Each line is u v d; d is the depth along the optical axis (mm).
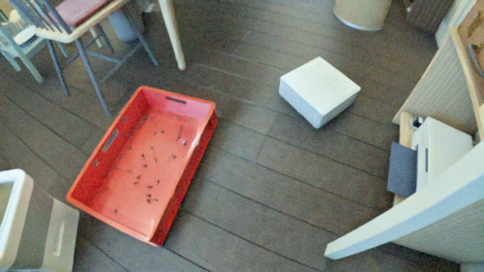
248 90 1213
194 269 755
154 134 1072
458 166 244
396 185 755
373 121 1078
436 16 1429
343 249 611
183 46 1451
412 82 1229
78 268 740
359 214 836
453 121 868
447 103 827
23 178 579
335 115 1095
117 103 1200
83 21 854
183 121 1110
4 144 1075
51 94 1278
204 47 1435
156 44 1481
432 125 757
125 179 949
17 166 993
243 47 1420
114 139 975
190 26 1584
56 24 791
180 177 836
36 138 1091
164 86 1254
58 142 1072
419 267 691
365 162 959
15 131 1127
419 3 1438
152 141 1053
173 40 1152
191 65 1342
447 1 1300
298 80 1093
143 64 1371
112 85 1282
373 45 1425
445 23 1386
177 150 1022
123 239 813
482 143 206
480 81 438
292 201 882
